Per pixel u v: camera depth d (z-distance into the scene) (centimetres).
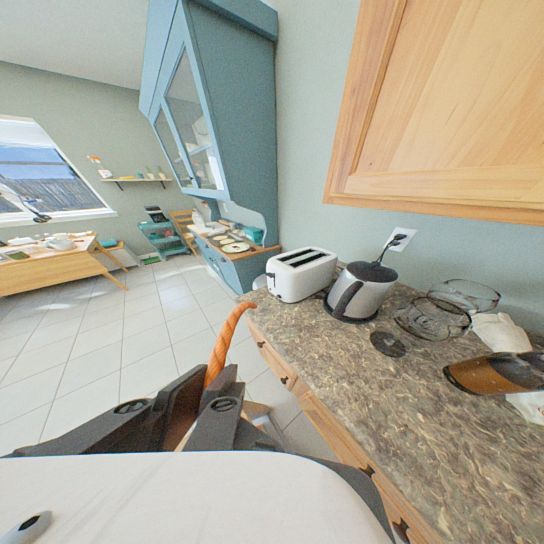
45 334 135.7
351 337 43.2
